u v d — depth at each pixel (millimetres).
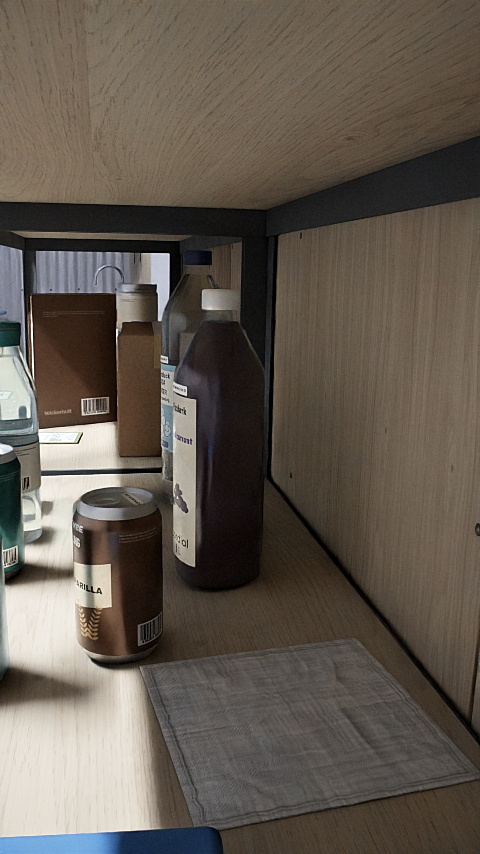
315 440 837
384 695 505
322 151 515
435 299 529
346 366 726
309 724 470
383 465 635
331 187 729
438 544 532
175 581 691
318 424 824
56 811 389
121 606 524
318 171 617
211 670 534
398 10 233
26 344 2098
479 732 474
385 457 630
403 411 590
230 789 409
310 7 233
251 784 414
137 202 935
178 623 608
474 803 401
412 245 565
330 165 581
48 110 395
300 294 887
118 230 982
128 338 1105
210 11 239
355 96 352
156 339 1105
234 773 423
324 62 296
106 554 515
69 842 326
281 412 994
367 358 668
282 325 979
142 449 1143
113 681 519
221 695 502
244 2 230
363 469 684
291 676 528
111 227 979
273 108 383
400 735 461
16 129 451
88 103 378
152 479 1027
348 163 568
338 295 746
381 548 643
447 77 312
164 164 595
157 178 687
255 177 666
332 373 771
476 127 415
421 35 258
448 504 515
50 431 1314
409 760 437
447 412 514
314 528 848
